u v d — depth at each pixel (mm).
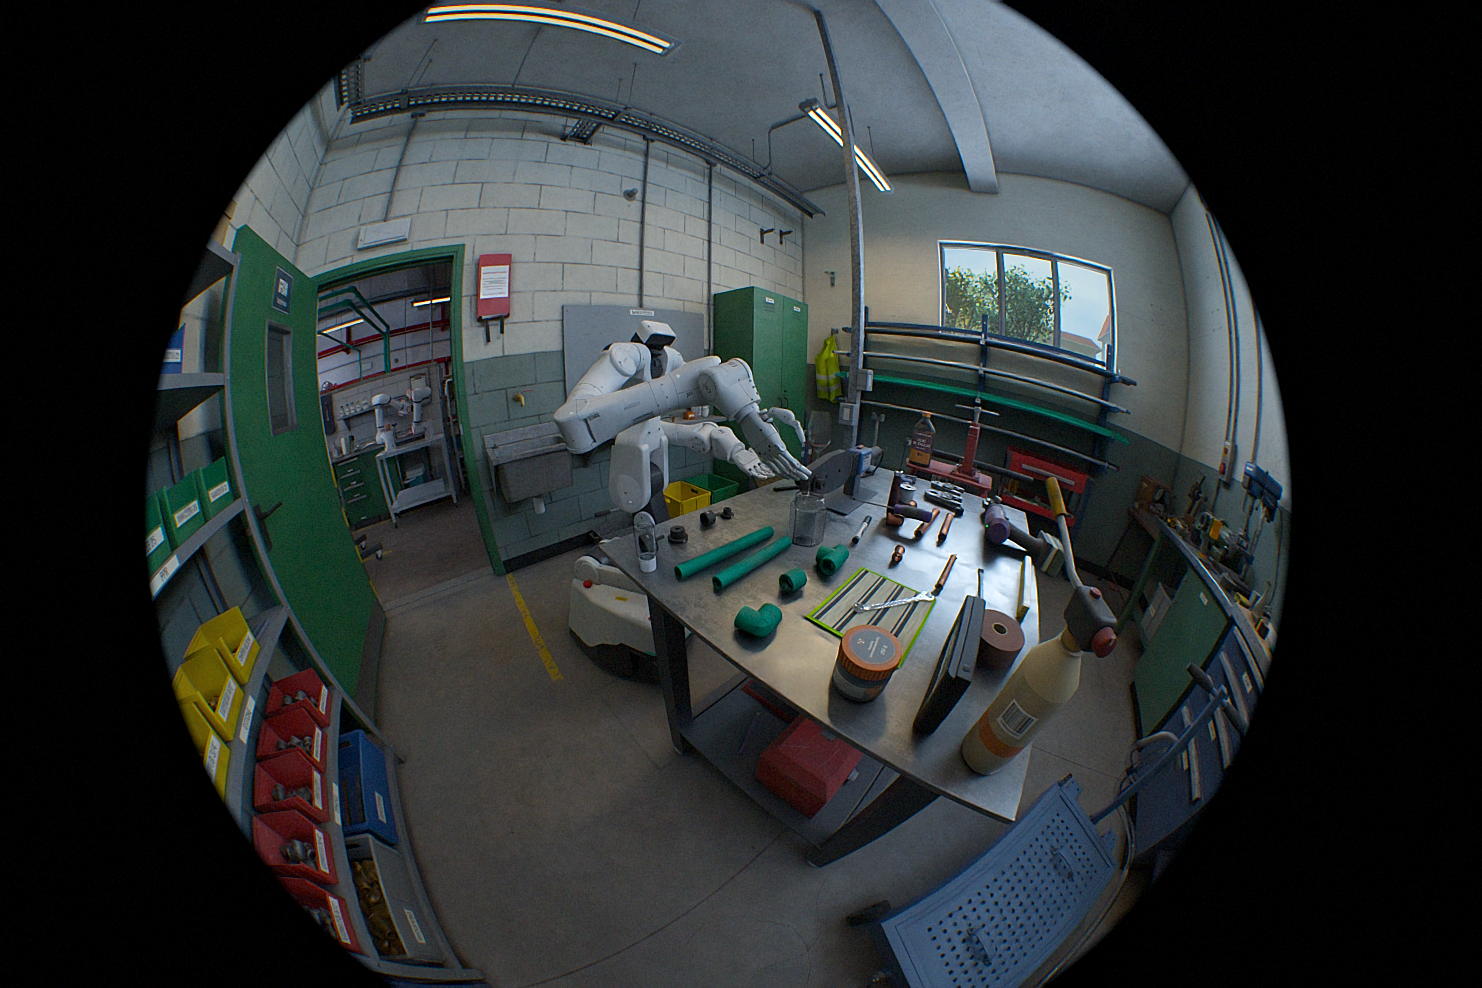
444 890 259
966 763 213
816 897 458
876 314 2740
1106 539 1506
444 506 3031
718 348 2603
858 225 888
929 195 1774
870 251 2498
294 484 567
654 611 707
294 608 441
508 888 378
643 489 1093
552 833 614
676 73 872
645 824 708
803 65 730
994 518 612
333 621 700
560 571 2028
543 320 1654
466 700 1019
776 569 587
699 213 2058
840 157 1834
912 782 295
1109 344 1137
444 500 3206
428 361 4484
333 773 224
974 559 585
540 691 1161
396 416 2765
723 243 2328
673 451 2703
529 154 1039
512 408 1712
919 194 1837
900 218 2109
